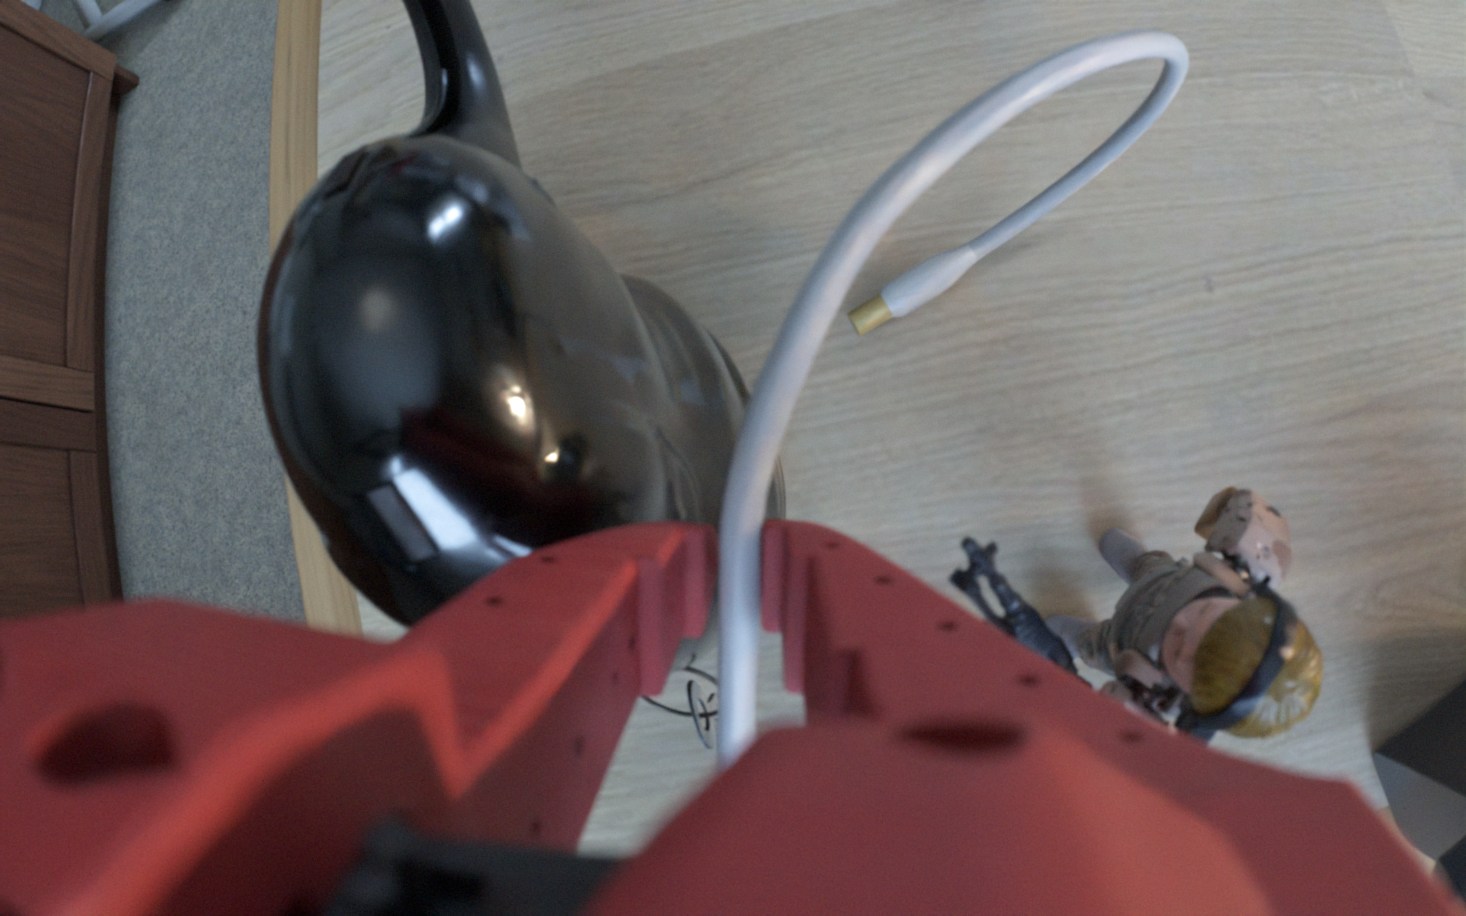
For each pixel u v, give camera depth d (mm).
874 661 61
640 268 211
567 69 218
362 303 82
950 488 197
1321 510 185
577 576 75
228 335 1086
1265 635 93
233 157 1112
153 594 1081
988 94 97
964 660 61
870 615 69
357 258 83
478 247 89
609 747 73
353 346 82
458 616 65
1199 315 192
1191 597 119
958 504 197
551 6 221
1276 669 91
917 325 201
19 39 859
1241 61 194
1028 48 202
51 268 957
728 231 209
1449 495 179
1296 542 185
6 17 818
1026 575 194
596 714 69
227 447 1073
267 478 1059
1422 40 186
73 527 954
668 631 86
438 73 131
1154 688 121
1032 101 99
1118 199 196
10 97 856
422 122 127
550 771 58
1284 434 187
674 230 210
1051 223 198
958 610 70
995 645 64
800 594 83
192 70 1146
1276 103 192
